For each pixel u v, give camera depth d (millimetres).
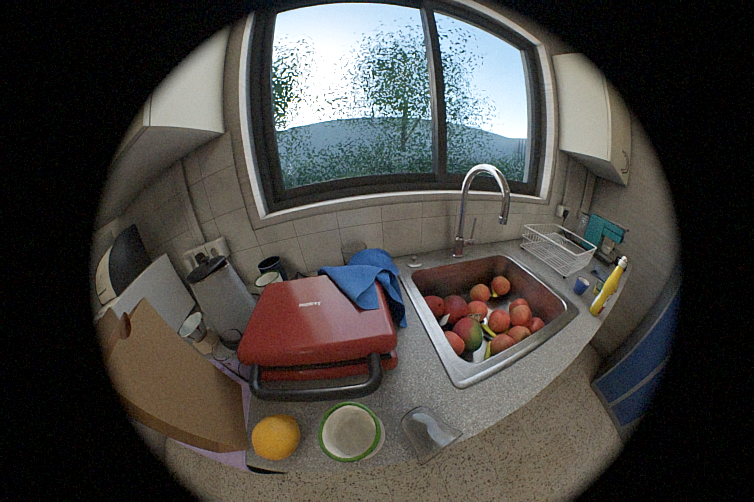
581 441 333
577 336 291
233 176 374
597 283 398
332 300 328
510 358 300
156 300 265
